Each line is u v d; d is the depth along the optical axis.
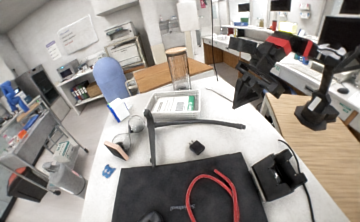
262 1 2.616
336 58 0.208
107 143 0.378
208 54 3.110
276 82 0.186
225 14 4.950
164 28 3.137
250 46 0.191
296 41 0.181
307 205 0.167
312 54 0.181
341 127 0.359
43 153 1.715
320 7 1.265
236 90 0.283
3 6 0.782
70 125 2.292
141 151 0.423
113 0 1.506
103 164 0.399
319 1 1.278
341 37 0.499
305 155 0.351
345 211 0.159
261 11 2.852
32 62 1.936
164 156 0.392
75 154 1.328
